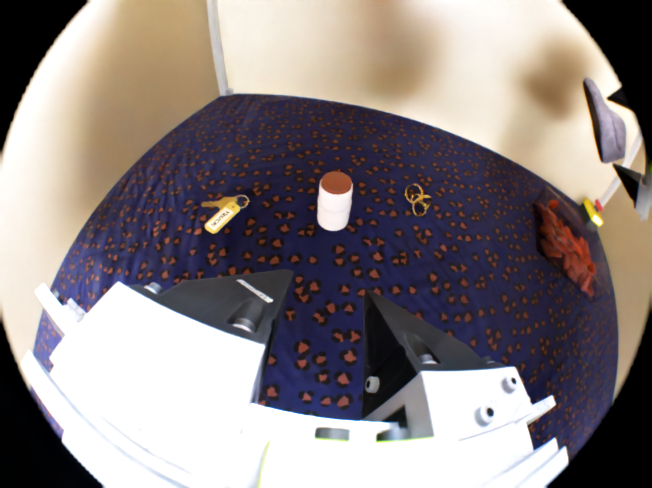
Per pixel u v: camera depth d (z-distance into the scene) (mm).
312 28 338
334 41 355
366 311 100
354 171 323
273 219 267
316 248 247
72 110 145
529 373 153
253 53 413
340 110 447
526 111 298
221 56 422
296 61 415
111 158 280
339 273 231
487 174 353
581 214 323
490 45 233
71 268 199
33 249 126
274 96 494
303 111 438
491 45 232
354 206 283
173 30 255
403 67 359
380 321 80
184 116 432
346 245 250
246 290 70
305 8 298
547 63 178
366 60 373
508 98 302
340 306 211
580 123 214
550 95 229
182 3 217
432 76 350
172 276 217
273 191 294
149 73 274
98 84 173
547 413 110
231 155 341
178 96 384
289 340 190
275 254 240
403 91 404
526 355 168
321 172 319
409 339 67
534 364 158
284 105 457
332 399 160
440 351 59
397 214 279
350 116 431
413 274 232
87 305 175
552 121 270
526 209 308
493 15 173
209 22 324
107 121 236
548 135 301
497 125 364
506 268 237
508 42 204
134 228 251
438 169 343
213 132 390
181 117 425
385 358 65
